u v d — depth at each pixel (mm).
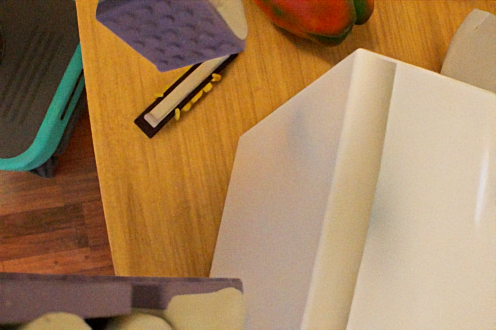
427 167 108
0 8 906
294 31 304
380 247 105
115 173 299
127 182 300
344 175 104
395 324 104
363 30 337
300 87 325
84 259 1140
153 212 302
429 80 109
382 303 104
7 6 909
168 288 53
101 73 301
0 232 1104
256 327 142
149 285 54
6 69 903
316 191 114
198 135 310
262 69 321
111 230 297
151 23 77
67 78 927
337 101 114
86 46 300
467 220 109
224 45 84
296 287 112
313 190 117
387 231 105
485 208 110
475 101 112
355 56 107
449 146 109
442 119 109
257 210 187
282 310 119
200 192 309
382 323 104
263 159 200
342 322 102
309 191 120
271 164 180
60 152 1051
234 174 292
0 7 907
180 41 84
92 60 300
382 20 341
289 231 131
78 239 1140
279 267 132
